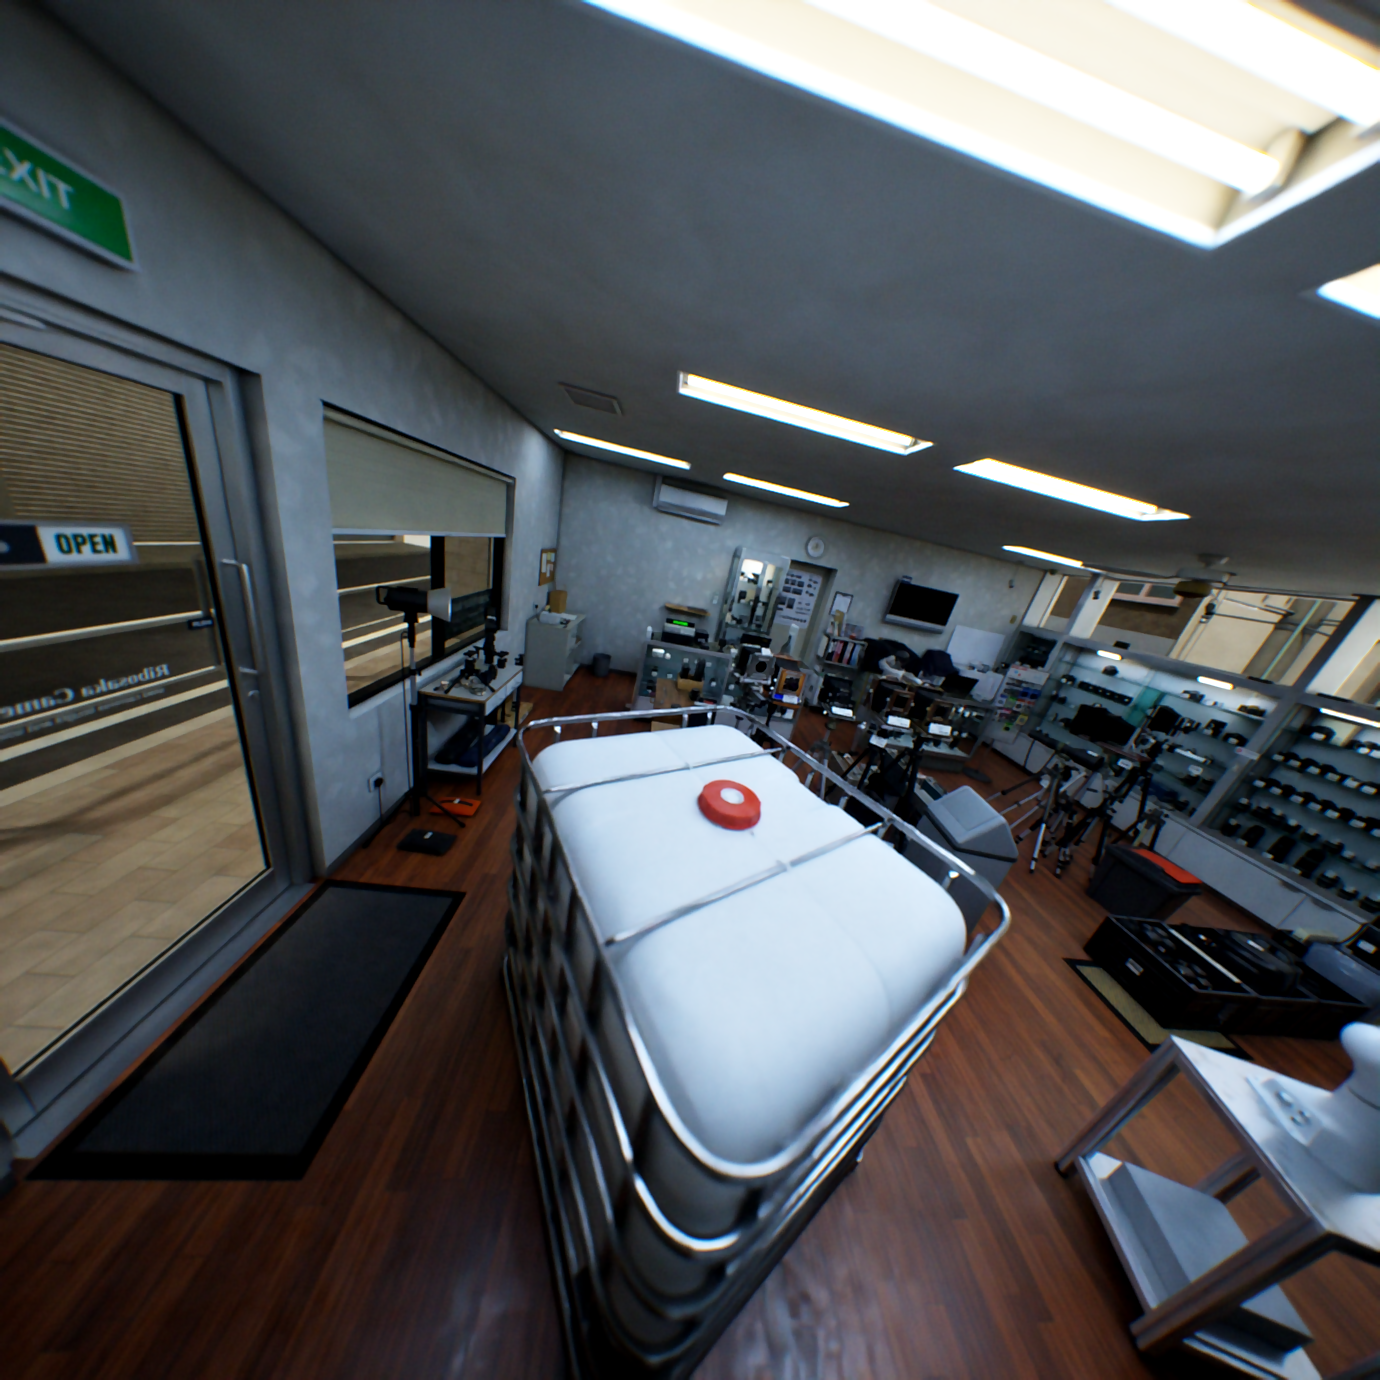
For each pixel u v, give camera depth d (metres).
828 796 3.486
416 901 1.878
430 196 1.005
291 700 1.587
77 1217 0.972
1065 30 0.554
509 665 3.015
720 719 4.221
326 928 1.688
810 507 4.538
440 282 1.413
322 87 0.778
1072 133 0.636
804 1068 0.644
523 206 0.969
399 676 2.321
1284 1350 1.076
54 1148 1.055
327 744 1.754
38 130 0.762
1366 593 2.829
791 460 2.724
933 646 5.601
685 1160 0.567
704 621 5.252
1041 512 2.624
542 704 4.082
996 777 4.801
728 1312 0.857
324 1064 1.305
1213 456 1.417
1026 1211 1.332
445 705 2.436
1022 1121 1.568
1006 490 2.327
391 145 0.877
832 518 4.910
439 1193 1.117
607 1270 0.743
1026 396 1.302
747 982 0.719
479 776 2.590
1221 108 0.597
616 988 0.632
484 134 0.800
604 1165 0.773
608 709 4.301
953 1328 1.087
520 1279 1.019
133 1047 1.252
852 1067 0.713
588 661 5.334
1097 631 7.667
